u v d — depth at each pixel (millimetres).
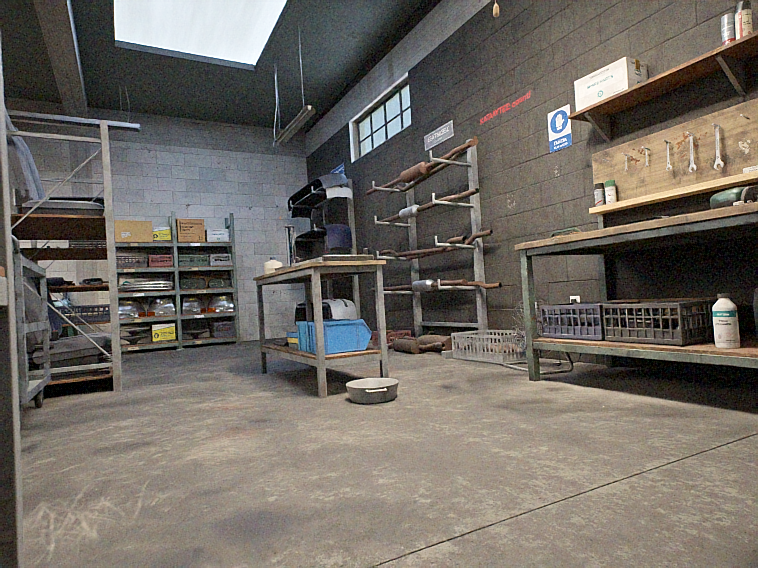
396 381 2762
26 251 4549
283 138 6134
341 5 5112
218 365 4746
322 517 1273
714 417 1977
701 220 2050
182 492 1511
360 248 6726
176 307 6970
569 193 3591
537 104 3826
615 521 1162
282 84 6714
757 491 1286
